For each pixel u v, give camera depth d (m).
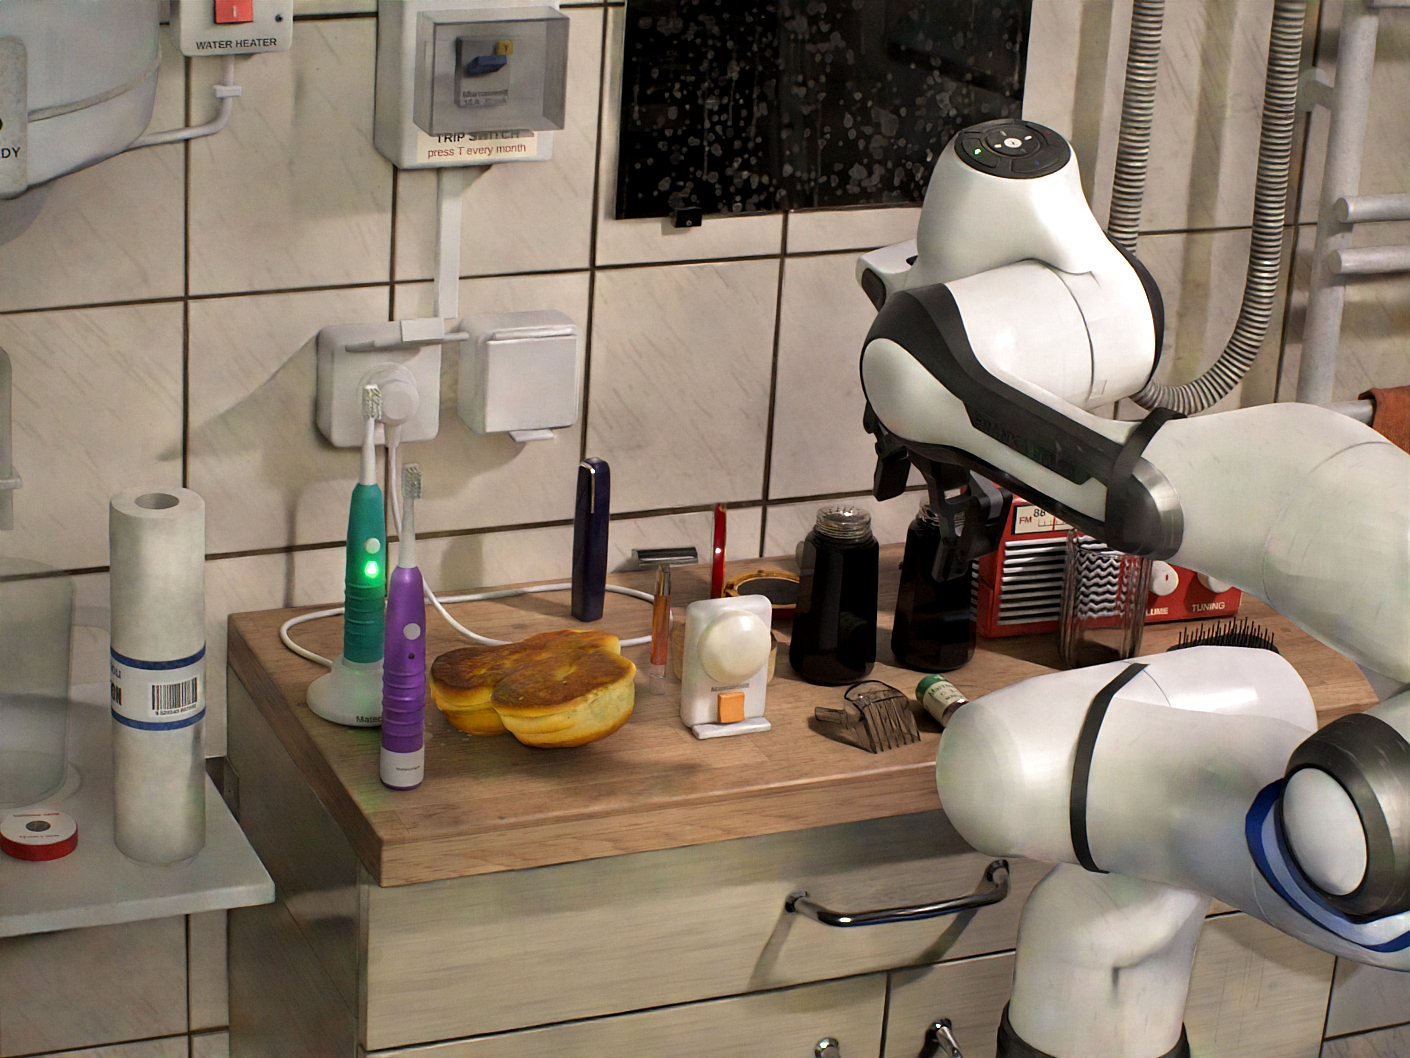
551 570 2.536
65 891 2.109
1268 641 2.425
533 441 2.487
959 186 1.903
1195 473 1.725
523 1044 2.260
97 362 2.324
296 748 2.288
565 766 2.229
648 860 2.242
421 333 2.285
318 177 2.337
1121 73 2.570
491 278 2.423
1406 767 1.604
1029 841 1.897
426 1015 2.219
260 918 2.437
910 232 2.549
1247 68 2.615
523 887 2.210
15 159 1.795
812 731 2.305
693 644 2.268
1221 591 2.504
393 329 2.383
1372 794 1.599
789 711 2.334
